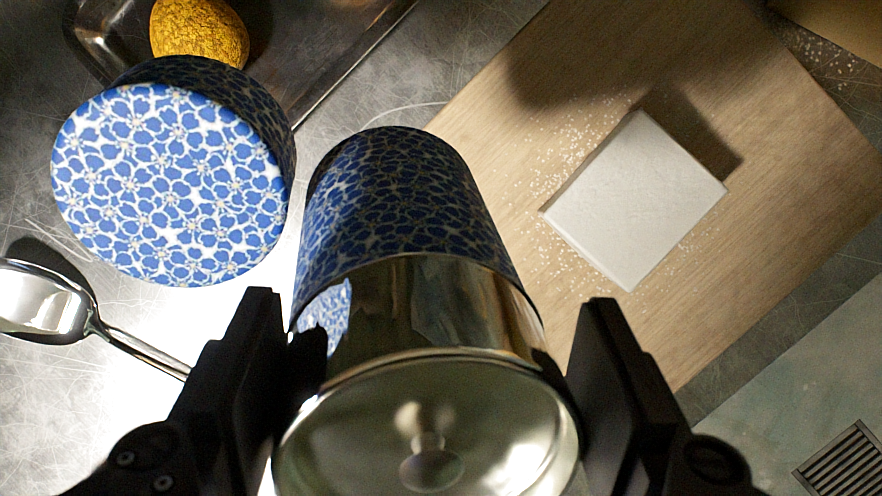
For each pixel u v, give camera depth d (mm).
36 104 386
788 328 369
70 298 399
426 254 129
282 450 108
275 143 173
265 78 371
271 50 369
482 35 359
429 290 117
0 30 381
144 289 397
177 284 184
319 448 121
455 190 168
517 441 129
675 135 343
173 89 153
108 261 177
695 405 380
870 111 348
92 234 171
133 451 86
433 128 353
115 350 405
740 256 350
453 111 351
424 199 154
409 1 336
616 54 340
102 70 354
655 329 359
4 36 382
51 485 423
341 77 345
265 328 114
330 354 109
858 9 297
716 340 357
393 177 165
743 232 348
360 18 362
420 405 118
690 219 315
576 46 341
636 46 338
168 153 161
